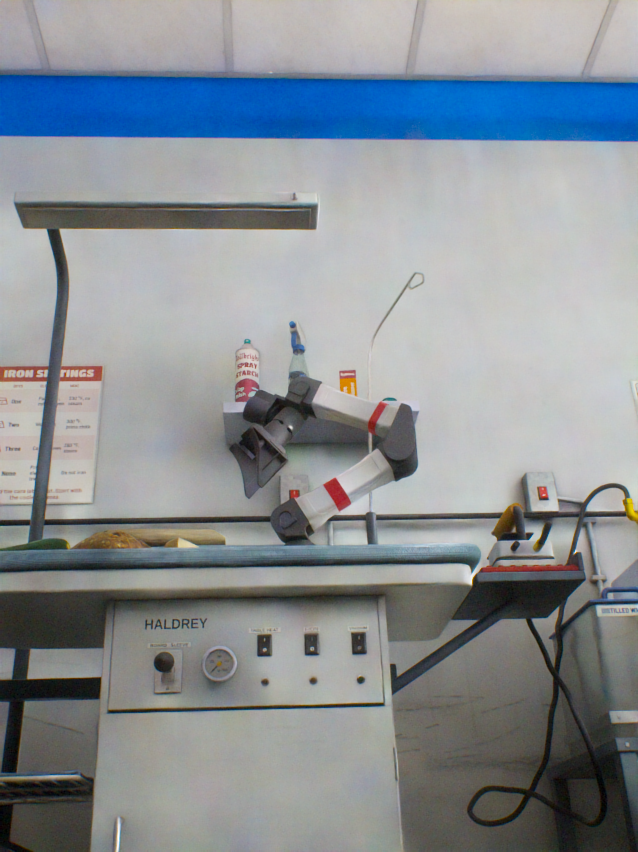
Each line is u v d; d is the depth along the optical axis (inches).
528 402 100.40
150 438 96.23
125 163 113.64
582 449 98.01
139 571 60.35
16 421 96.24
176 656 59.60
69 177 112.18
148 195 84.66
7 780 54.61
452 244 110.11
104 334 101.93
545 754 76.54
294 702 58.75
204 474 94.60
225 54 117.94
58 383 88.71
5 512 91.67
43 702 83.36
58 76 120.04
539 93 122.72
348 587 60.73
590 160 117.50
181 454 95.54
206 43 116.48
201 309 104.08
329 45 117.40
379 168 115.20
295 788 56.29
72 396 97.92
